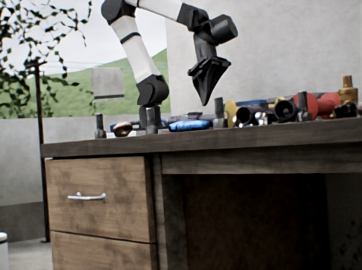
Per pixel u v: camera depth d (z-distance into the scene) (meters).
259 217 1.751
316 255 1.834
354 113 1.321
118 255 1.661
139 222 1.582
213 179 1.667
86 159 1.762
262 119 1.340
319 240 1.845
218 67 1.841
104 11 2.005
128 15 2.037
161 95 1.967
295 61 1.948
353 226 1.813
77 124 6.956
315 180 1.848
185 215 1.611
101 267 1.727
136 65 1.984
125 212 1.627
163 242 1.549
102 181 1.704
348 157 1.132
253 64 2.084
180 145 1.434
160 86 1.957
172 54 2.401
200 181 1.643
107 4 2.000
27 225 6.573
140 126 1.988
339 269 1.857
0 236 3.437
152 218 1.564
